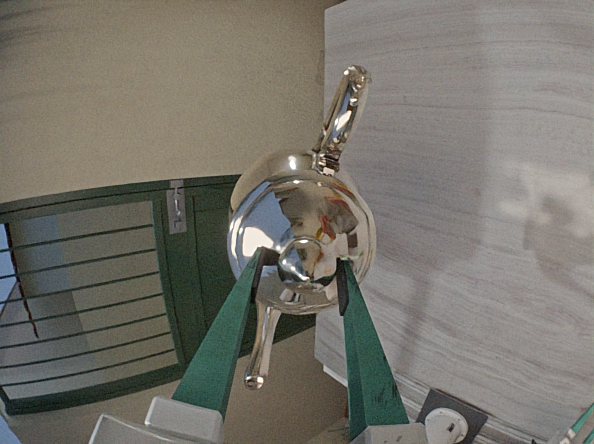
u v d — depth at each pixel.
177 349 1.124
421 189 0.583
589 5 0.165
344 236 0.155
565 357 0.332
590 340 0.289
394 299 0.678
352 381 0.097
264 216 0.155
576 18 0.208
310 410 1.756
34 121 0.565
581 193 0.309
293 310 0.174
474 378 0.506
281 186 0.157
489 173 0.455
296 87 1.164
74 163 0.692
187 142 0.929
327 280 0.129
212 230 1.157
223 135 1.010
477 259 0.498
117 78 0.713
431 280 0.590
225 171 1.048
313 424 1.837
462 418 0.495
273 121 1.132
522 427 0.386
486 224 0.475
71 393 0.806
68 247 1.776
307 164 0.235
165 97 0.838
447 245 0.550
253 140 1.094
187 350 1.174
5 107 0.475
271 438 1.563
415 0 0.473
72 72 0.606
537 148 0.367
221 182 1.120
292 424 1.667
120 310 2.145
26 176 0.586
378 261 0.704
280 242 0.149
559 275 0.357
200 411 0.067
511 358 0.436
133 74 0.744
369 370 0.093
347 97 0.146
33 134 0.574
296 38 1.102
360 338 0.106
